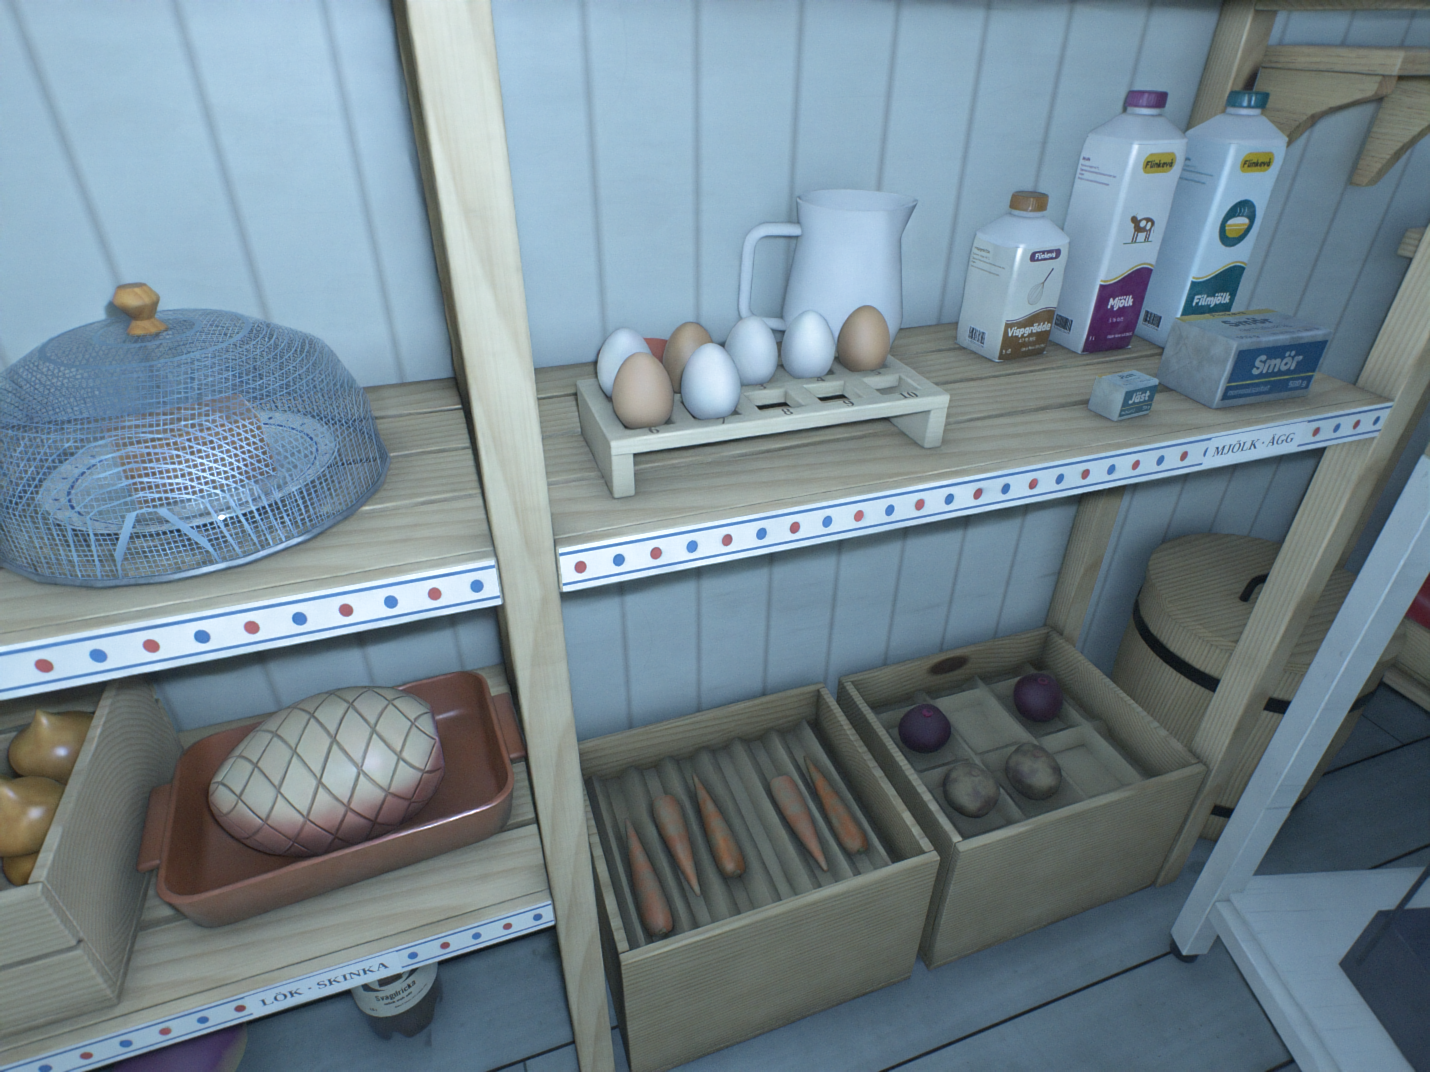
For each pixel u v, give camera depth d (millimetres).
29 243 603
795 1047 952
